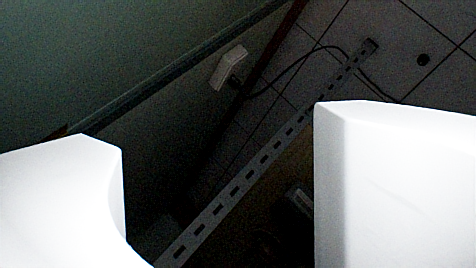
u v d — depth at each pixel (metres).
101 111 0.778
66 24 0.528
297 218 1.102
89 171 0.063
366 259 0.083
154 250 2.211
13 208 0.053
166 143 1.331
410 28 1.313
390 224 0.077
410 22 1.306
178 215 2.347
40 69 0.551
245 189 0.923
